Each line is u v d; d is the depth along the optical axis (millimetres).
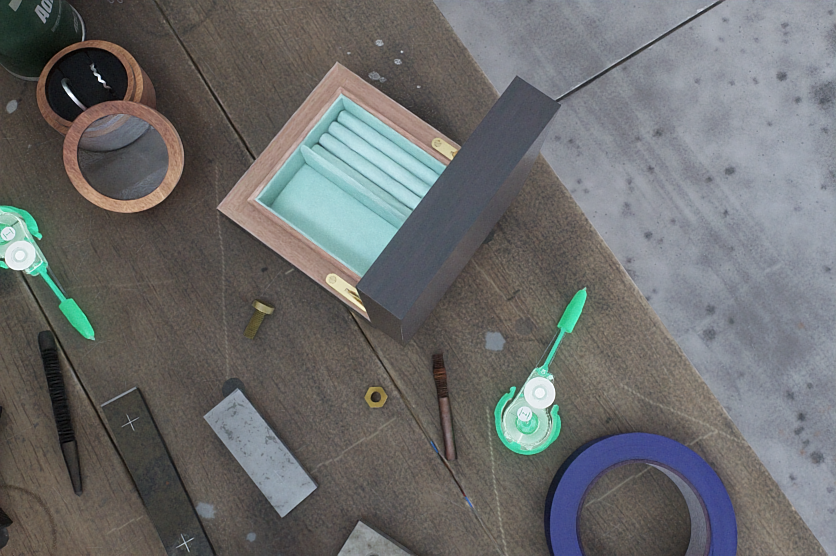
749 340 1376
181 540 442
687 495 445
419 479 455
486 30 1508
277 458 448
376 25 520
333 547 446
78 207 491
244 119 504
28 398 464
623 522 450
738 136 1461
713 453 459
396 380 468
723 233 1419
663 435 461
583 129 1463
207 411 463
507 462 457
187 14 521
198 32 518
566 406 465
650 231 1420
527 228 489
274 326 475
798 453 1333
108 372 468
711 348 1373
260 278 481
